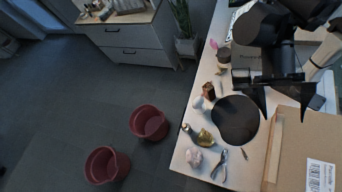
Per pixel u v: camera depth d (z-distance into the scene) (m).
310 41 0.615
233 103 0.773
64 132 2.142
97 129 2.024
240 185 0.625
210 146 0.719
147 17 1.457
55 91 2.558
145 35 1.599
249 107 0.744
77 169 1.851
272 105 0.725
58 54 3.003
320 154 0.486
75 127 2.130
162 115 1.587
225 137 0.708
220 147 0.706
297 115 0.552
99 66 2.540
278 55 0.308
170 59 1.894
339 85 1.127
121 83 2.258
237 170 0.650
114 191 1.631
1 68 3.357
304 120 0.539
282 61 0.305
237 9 0.957
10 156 2.209
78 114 2.216
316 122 0.527
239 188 0.622
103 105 2.169
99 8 1.706
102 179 1.573
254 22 0.272
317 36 0.612
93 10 1.748
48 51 3.141
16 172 2.061
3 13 2.841
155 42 1.653
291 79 0.279
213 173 0.656
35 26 3.252
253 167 0.640
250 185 0.616
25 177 1.990
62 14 2.728
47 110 2.415
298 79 0.277
